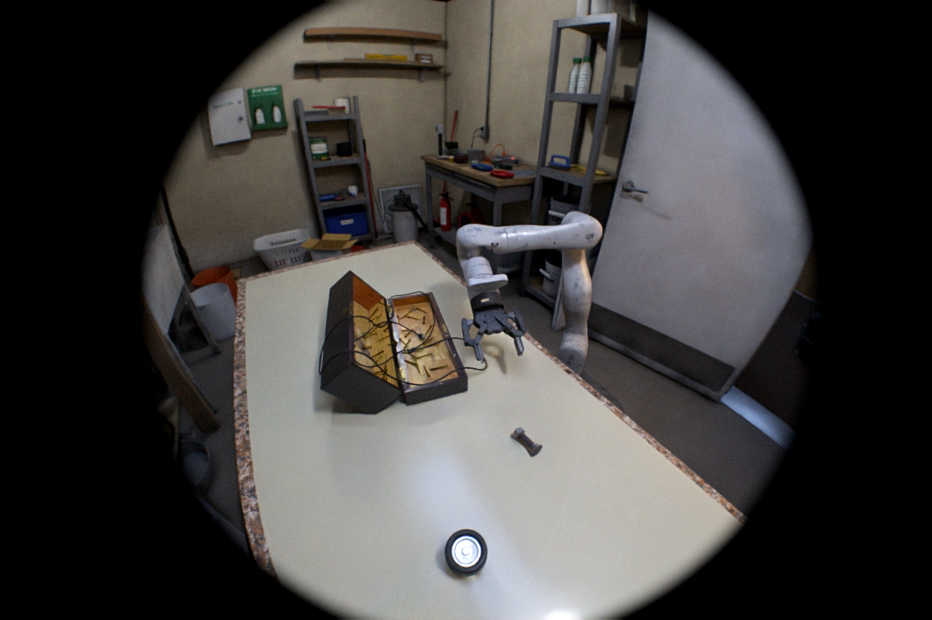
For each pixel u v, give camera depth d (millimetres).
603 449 559
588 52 1604
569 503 475
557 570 391
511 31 2062
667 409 1531
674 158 1266
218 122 2003
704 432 1406
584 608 344
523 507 469
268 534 397
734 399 1576
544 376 713
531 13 1854
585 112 1817
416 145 3182
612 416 624
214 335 1770
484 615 340
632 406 1548
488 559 403
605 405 652
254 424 559
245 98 2123
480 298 664
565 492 490
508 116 2401
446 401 642
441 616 336
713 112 1077
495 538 428
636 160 1383
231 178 2379
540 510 465
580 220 768
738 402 1556
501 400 650
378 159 3041
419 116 3037
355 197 2863
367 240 3154
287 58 2139
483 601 356
